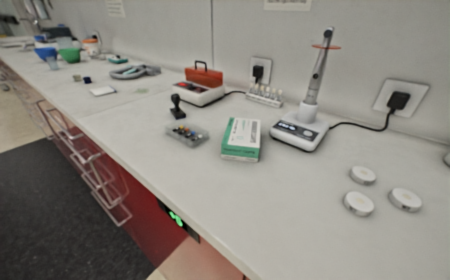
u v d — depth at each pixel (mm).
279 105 626
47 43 1283
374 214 305
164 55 1023
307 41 566
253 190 343
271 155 426
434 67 429
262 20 622
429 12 400
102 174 750
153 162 403
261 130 515
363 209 296
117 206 875
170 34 924
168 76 920
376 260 249
